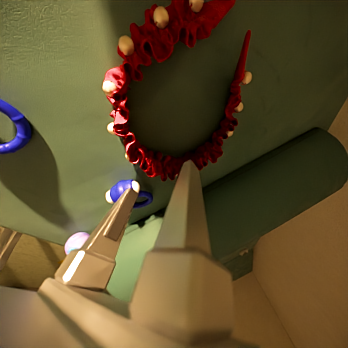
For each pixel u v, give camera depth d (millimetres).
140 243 206
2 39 68
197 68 114
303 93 175
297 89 167
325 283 489
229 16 97
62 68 85
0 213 133
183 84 119
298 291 701
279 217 213
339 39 140
